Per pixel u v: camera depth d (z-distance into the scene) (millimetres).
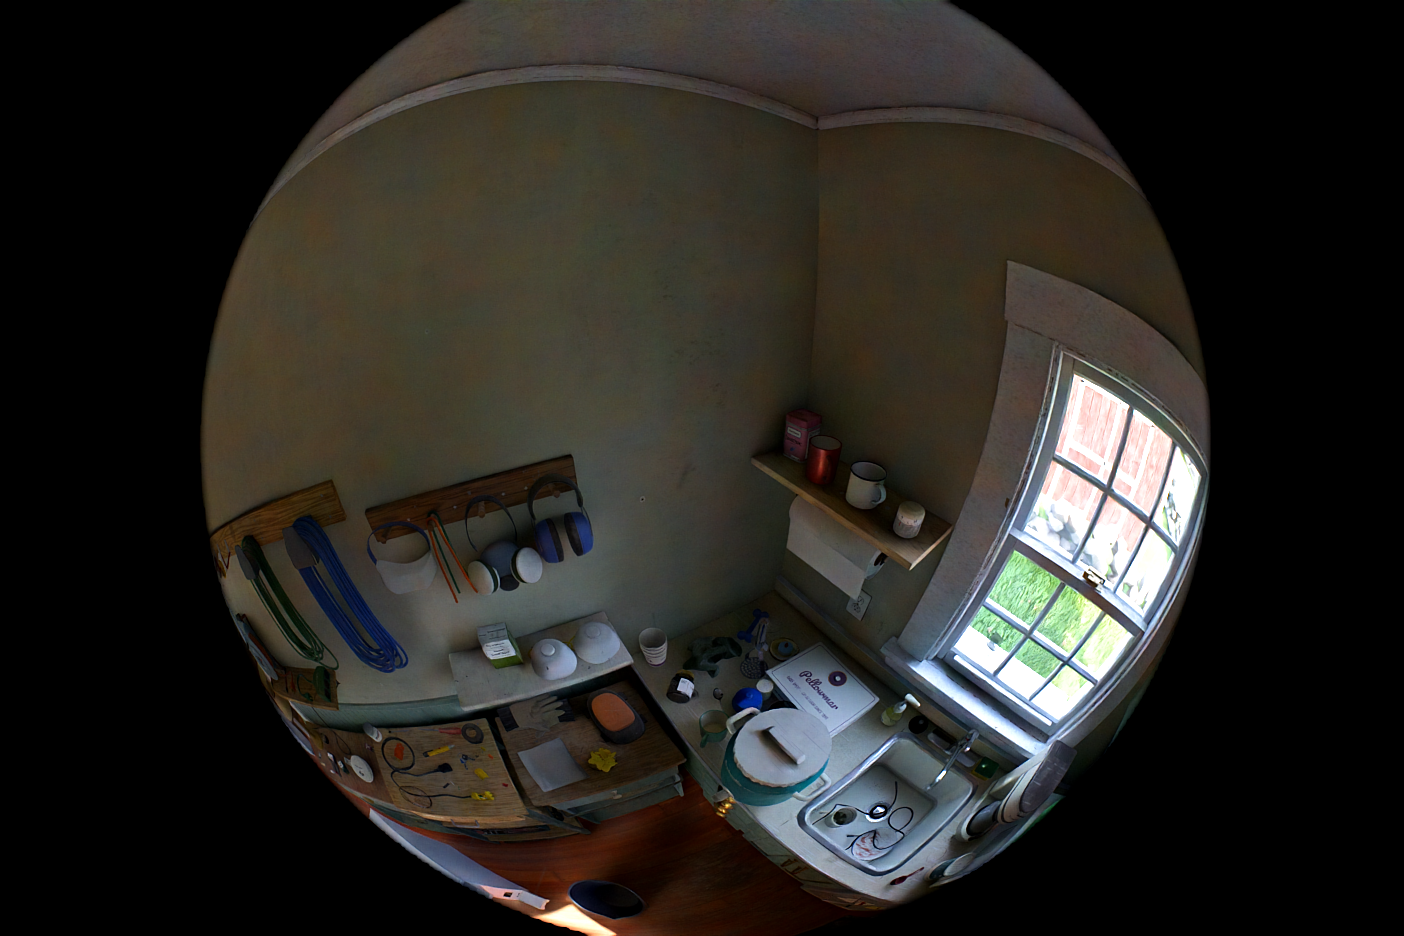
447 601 716
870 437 940
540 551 735
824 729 634
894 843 444
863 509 836
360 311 422
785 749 585
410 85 203
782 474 974
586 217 602
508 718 834
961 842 258
